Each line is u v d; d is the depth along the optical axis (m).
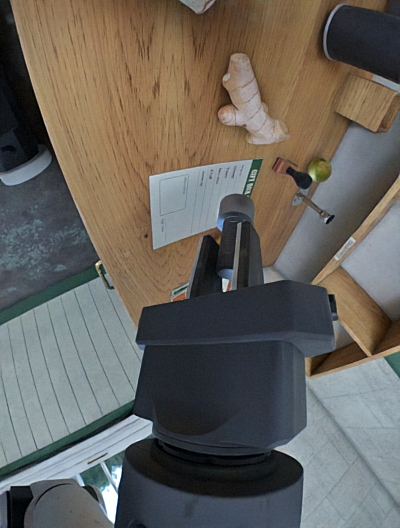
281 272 0.855
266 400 0.067
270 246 0.688
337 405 0.860
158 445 0.082
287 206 0.535
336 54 0.186
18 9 0.066
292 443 0.853
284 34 0.171
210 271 0.142
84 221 0.241
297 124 0.312
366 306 0.521
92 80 0.134
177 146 0.236
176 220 0.338
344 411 0.828
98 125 0.168
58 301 1.132
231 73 0.175
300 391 0.081
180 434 0.071
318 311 0.078
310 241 0.663
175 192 0.292
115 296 1.195
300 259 0.735
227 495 0.050
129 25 0.113
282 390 0.068
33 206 0.785
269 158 0.346
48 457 0.702
